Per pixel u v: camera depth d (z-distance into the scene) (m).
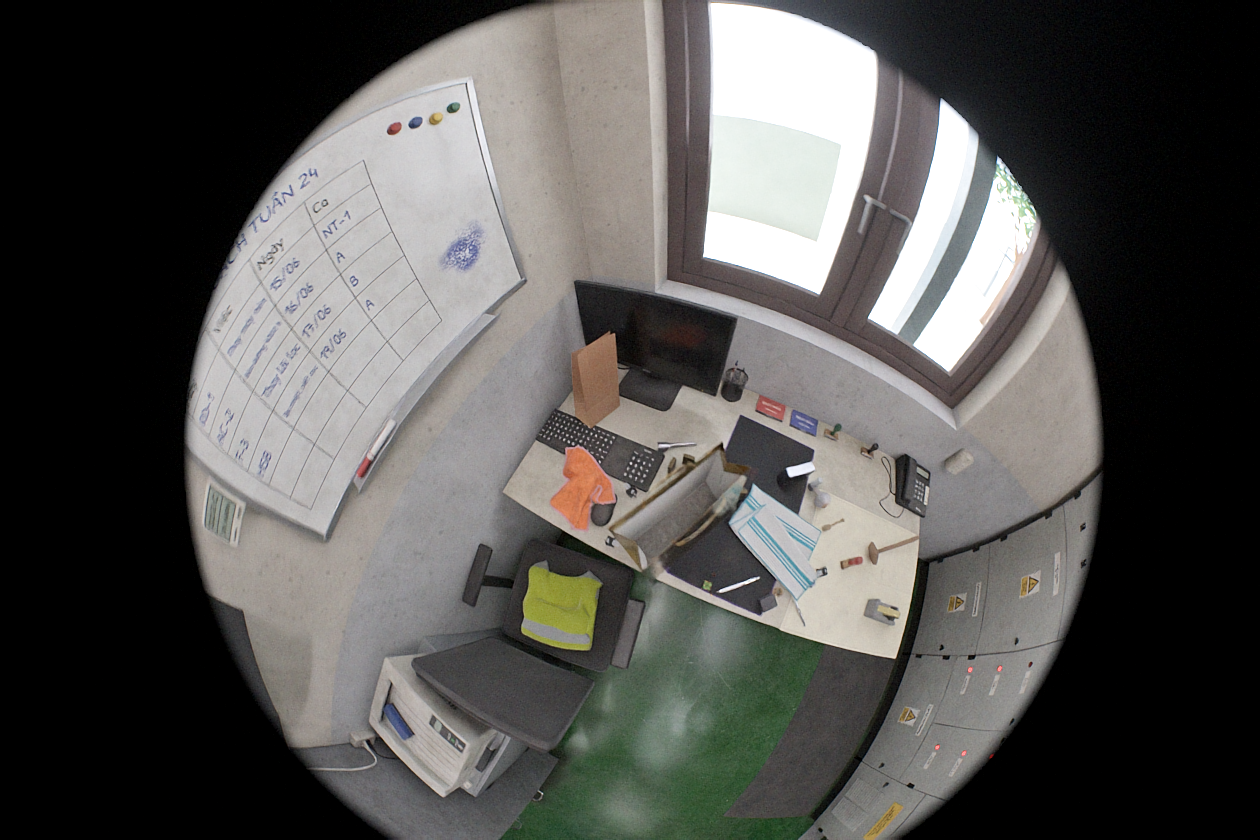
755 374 0.929
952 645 0.597
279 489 0.179
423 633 0.636
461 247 0.393
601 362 0.797
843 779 0.556
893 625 0.561
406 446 0.485
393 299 0.319
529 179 0.426
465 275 0.442
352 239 0.176
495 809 0.320
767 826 0.469
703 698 1.071
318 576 0.271
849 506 0.771
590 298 0.760
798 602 0.654
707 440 0.907
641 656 1.202
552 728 0.400
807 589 0.669
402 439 0.469
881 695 0.865
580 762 0.875
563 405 0.998
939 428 0.604
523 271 0.580
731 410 0.959
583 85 0.247
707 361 0.769
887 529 0.718
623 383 1.019
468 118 0.178
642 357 0.876
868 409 0.762
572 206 0.601
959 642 0.557
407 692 0.375
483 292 0.510
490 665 0.578
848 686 0.965
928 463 0.736
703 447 0.896
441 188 0.265
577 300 0.787
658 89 0.262
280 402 0.163
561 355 0.924
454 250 0.383
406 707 0.369
